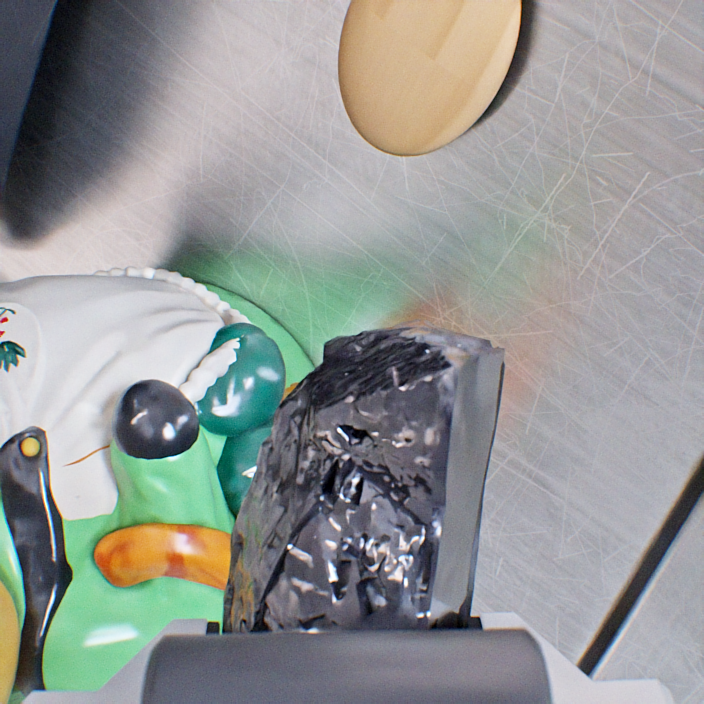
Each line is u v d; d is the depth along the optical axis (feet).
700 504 1.498
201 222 1.681
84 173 1.740
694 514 1.505
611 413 1.511
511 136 1.460
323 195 1.590
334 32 1.516
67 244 1.790
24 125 1.760
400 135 1.478
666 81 1.365
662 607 1.559
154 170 1.688
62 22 1.680
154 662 0.542
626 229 1.435
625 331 1.472
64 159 1.747
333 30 1.516
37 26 1.617
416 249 1.557
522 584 1.636
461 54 1.410
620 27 1.368
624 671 1.609
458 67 1.417
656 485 1.513
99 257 1.772
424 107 1.449
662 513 1.521
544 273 1.494
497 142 1.470
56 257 1.806
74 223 1.773
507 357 1.548
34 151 1.766
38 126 1.750
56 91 1.719
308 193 1.598
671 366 1.461
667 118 1.377
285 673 0.535
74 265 1.796
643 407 1.491
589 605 1.602
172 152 1.667
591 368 1.504
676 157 1.385
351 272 1.606
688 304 1.430
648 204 1.415
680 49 1.348
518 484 1.594
